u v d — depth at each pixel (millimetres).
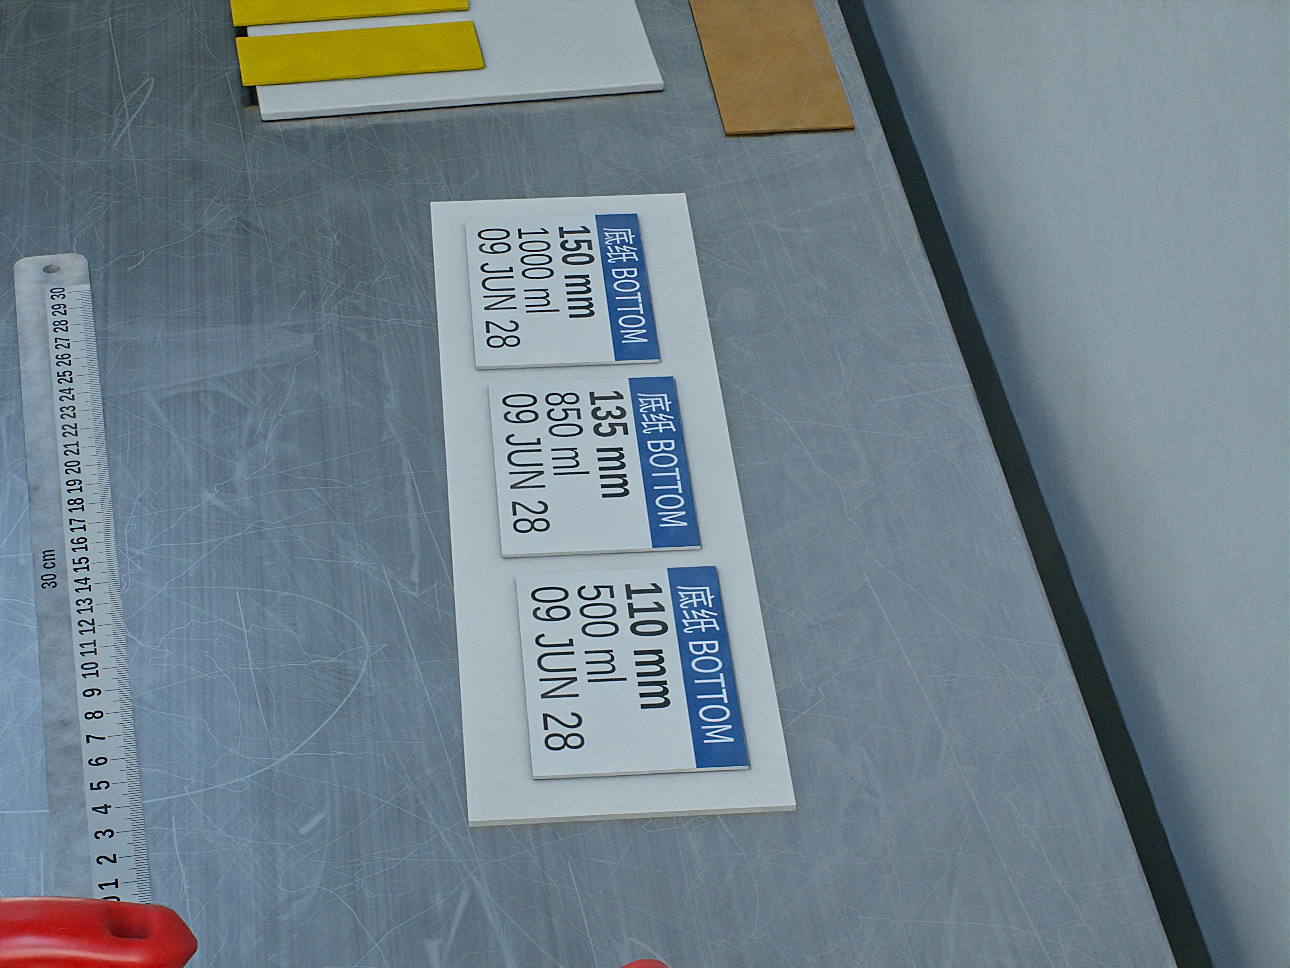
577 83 1202
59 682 928
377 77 1203
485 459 1015
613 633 944
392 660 939
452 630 950
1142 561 975
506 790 892
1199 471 906
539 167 1161
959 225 1211
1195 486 911
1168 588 947
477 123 1185
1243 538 867
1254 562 859
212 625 951
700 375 1054
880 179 1157
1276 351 828
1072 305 1042
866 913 858
